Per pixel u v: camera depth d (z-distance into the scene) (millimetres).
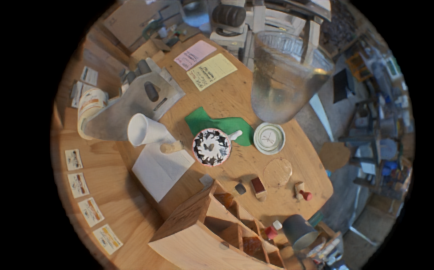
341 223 1198
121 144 328
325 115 1238
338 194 1215
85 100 80
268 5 61
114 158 286
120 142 328
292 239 225
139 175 325
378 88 860
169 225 167
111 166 251
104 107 139
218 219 214
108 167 233
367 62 604
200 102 331
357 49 818
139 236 173
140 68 207
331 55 802
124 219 173
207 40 337
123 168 310
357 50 861
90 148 171
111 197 180
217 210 215
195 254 115
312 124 1235
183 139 329
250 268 114
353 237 779
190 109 331
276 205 325
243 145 327
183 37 799
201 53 333
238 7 213
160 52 386
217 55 333
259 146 315
